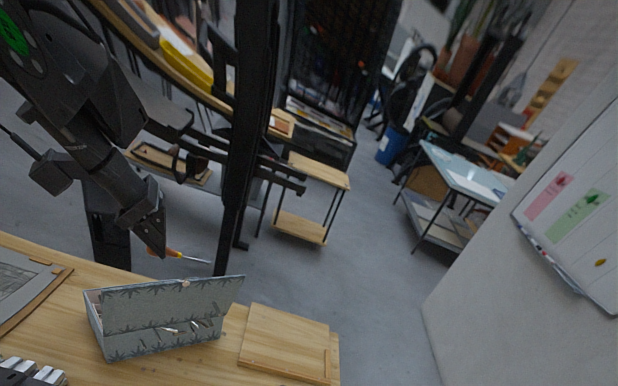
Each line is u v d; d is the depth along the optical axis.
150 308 0.703
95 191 1.897
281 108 4.848
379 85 7.794
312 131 4.119
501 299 2.243
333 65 4.282
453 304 2.768
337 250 3.451
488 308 2.349
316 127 4.060
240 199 1.902
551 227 1.980
